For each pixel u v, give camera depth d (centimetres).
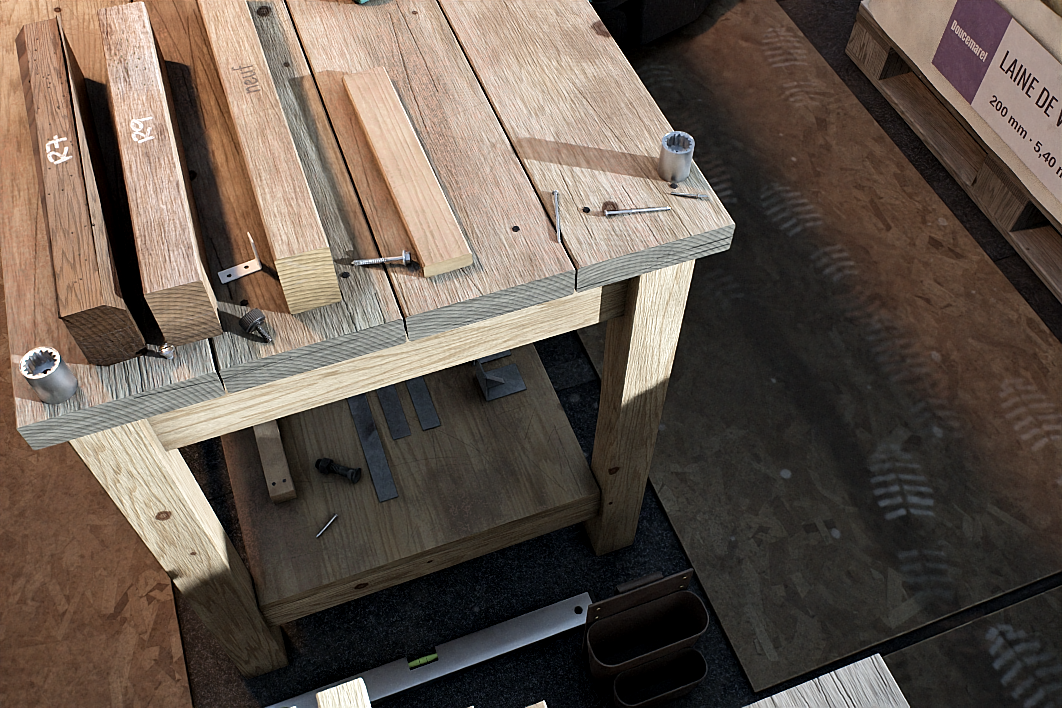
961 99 214.6
